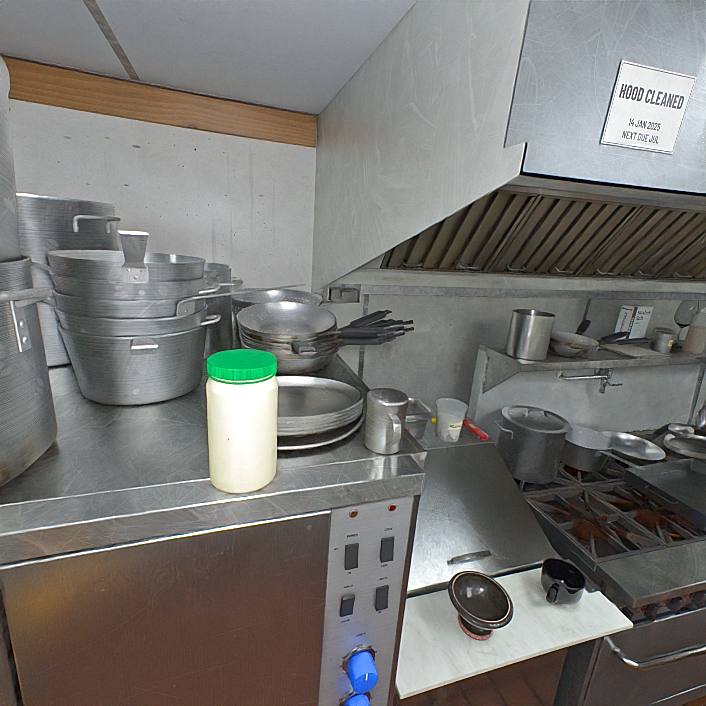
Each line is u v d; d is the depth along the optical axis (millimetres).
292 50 901
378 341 850
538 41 461
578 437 1901
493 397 1803
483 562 1199
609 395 2032
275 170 1398
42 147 1194
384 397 640
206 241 1399
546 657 1268
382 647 784
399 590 752
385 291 1661
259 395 500
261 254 1468
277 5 731
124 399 755
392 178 800
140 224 1324
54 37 962
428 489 1334
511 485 1416
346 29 796
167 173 1304
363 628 752
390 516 690
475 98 540
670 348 1802
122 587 512
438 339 1818
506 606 1005
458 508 1308
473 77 543
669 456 1938
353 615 734
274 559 573
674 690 1510
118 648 538
